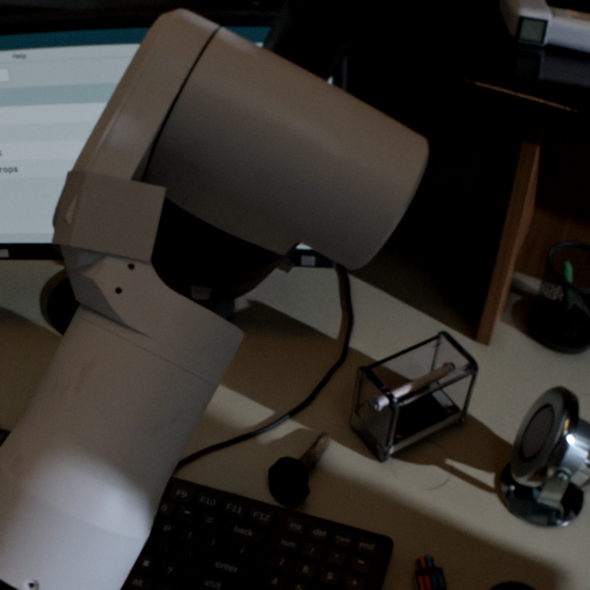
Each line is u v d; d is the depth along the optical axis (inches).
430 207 37.02
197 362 12.15
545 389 32.05
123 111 11.42
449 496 29.40
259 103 11.42
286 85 11.50
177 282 16.26
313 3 11.70
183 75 11.35
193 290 16.19
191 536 28.54
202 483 31.00
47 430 12.31
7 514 12.28
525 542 27.78
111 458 12.12
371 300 36.29
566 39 25.26
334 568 27.33
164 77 11.36
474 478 29.76
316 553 27.52
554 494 27.06
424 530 28.63
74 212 11.60
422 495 29.57
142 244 11.65
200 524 28.77
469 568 27.45
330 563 27.24
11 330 37.43
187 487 30.01
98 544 12.29
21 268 40.23
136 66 11.40
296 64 12.60
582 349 32.84
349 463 30.84
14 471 12.37
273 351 34.89
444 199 36.24
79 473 12.09
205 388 12.52
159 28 11.40
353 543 27.81
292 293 37.06
